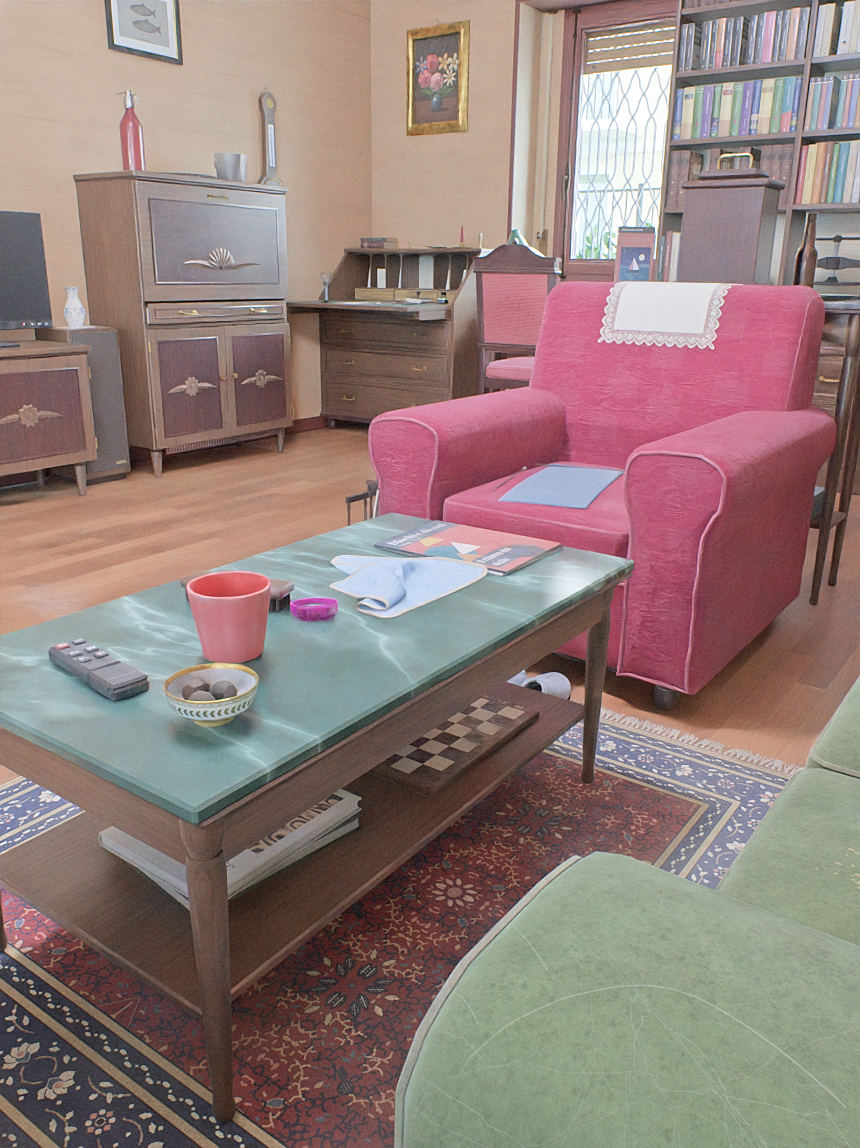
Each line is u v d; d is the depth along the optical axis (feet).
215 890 3.103
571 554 5.470
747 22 13.254
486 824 5.336
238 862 3.934
